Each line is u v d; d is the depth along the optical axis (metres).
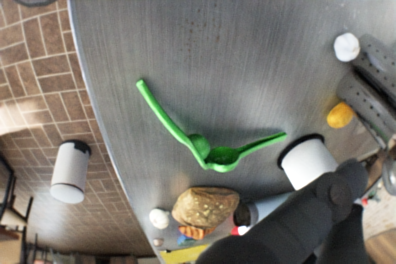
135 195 0.496
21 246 1.385
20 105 1.205
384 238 1.672
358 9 0.276
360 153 0.695
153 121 0.349
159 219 0.531
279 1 0.255
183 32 0.261
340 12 0.277
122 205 2.343
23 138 1.392
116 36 0.245
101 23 0.230
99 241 3.197
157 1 0.228
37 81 1.140
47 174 1.730
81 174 1.397
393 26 0.311
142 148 0.386
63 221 2.472
